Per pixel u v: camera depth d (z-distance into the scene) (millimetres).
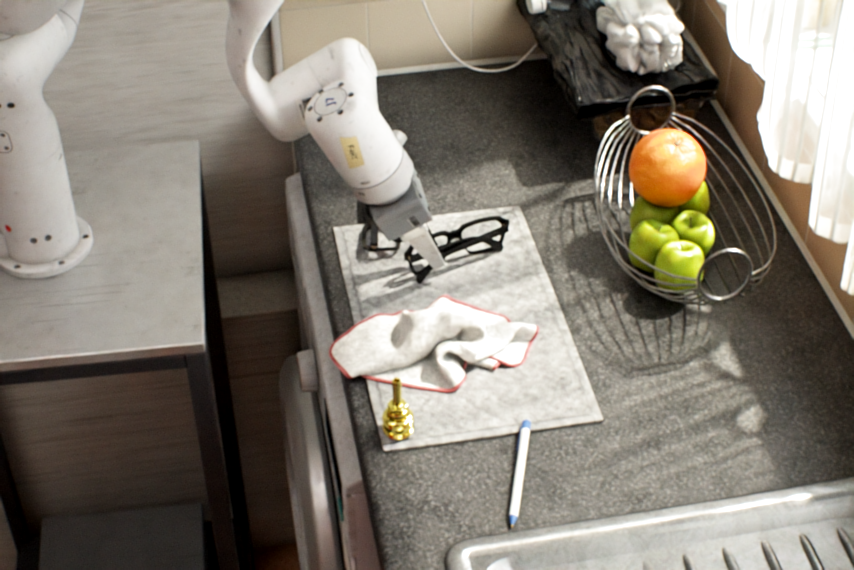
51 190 1733
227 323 2271
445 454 1560
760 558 1454
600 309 1736
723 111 2046
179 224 1860
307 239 1965
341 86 1580
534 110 2062
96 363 1690
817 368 1653
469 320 1632
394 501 1509
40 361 1674
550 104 2073
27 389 2287
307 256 1940
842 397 1617
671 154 1725
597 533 1468
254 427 2430
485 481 1529
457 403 1612
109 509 2493
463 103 2077
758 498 1497
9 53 1607
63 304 1743
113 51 2045
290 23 2061
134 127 2131
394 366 1642
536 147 1992
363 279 1776
